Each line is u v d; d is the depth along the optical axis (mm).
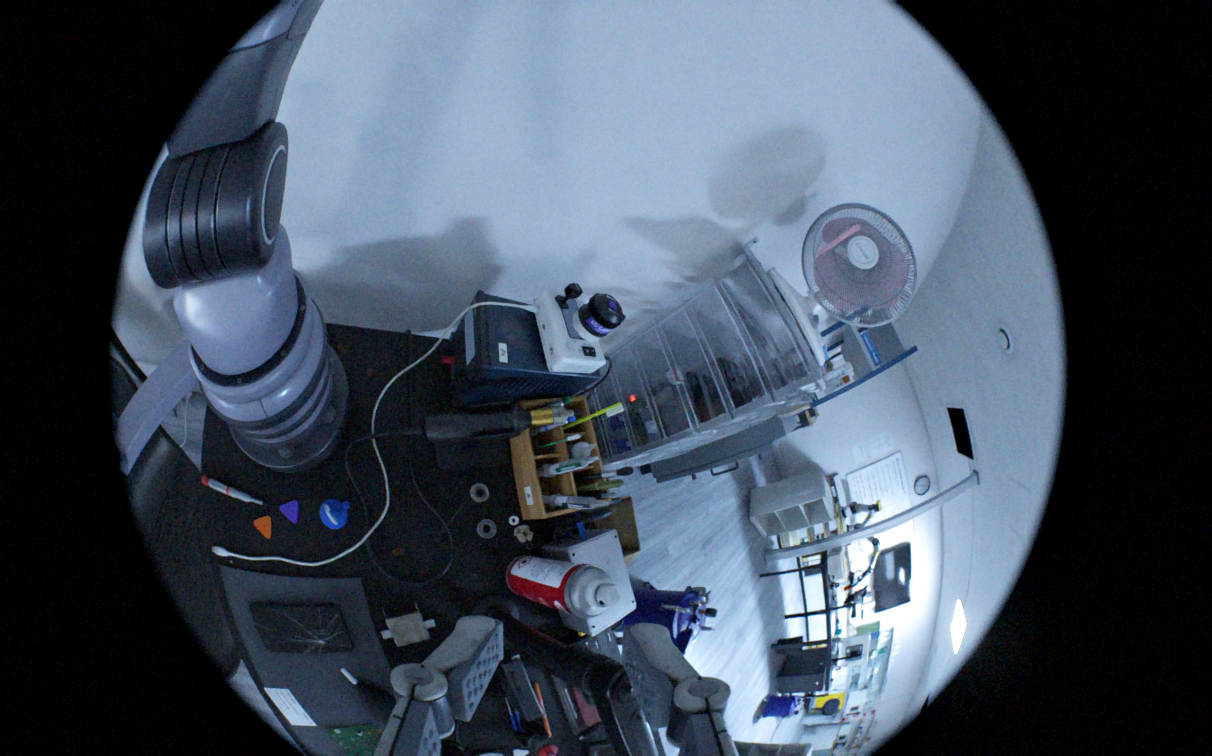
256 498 173
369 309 532
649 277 713
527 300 684
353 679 117
